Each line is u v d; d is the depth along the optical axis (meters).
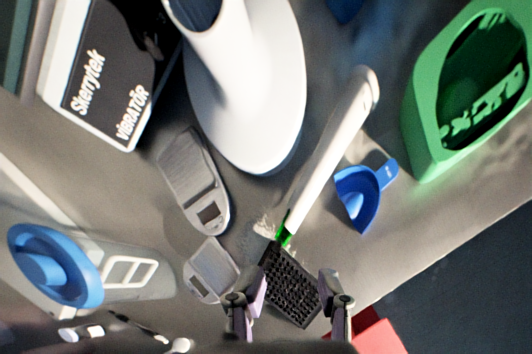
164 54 0.156
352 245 0.238
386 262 0.242
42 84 0.144
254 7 0.139
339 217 0.226
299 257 0.253
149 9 0.142
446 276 0.991
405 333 1.172
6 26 0.118
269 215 0.233
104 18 0.135
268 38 0.144
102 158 0.226
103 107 0.169
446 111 0.163
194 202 0.226
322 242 0.241
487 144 0.182
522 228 0.859
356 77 0.155
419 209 0.213
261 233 0.244
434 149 0.162
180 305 0.311
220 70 0.133
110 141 0.193
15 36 0.121
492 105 0.149
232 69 0.134
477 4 0.127
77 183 0.243
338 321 0.072
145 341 0.358
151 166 0.224
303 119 0.189
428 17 0.153
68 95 0.153
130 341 0.363
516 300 1.005
